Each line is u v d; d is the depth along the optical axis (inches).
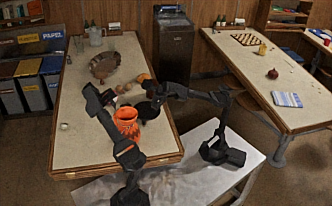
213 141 57.86
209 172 56.13
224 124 54.23
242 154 58.14
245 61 90.77
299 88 78.90
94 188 50.69
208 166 57.49
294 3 119.01
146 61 85.80
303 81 82.77
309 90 78.43
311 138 102.10
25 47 96.97
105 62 83.62
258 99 74.09
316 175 86.01
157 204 48.96
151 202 49.24
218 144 57.19
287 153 94.76
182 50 103.93
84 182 79.32
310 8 113.02
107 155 52.70
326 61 149.61
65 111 62.87
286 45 135.73
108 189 50.84
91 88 37.69
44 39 97.62
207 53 125.29
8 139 90.40
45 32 95.95
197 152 60.74
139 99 68.83
